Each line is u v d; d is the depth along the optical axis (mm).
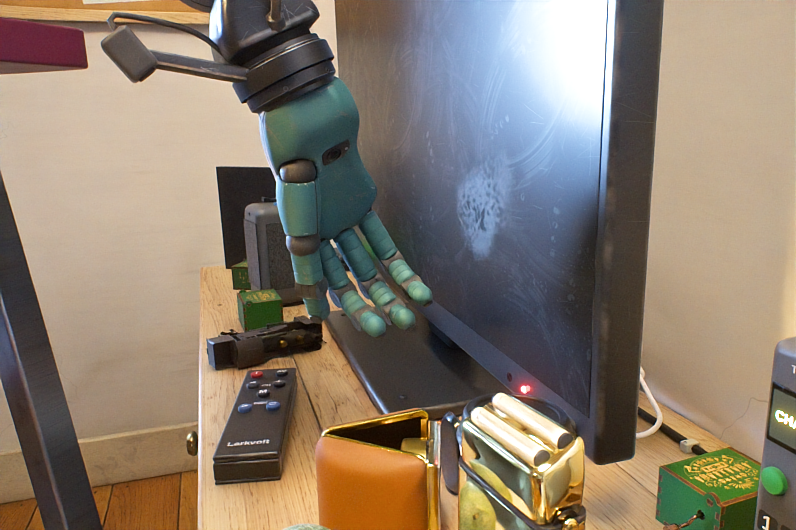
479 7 494
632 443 401
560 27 388
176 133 1363
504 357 511
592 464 508
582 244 387
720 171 519
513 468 249
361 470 382
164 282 1420
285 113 391
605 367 383
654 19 342
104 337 1408
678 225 572
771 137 469
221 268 1223
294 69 379
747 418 516
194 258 1429
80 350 1399
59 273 1353
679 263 575
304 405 625
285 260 934
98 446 1438
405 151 710
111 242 1370
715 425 551
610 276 369
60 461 622
